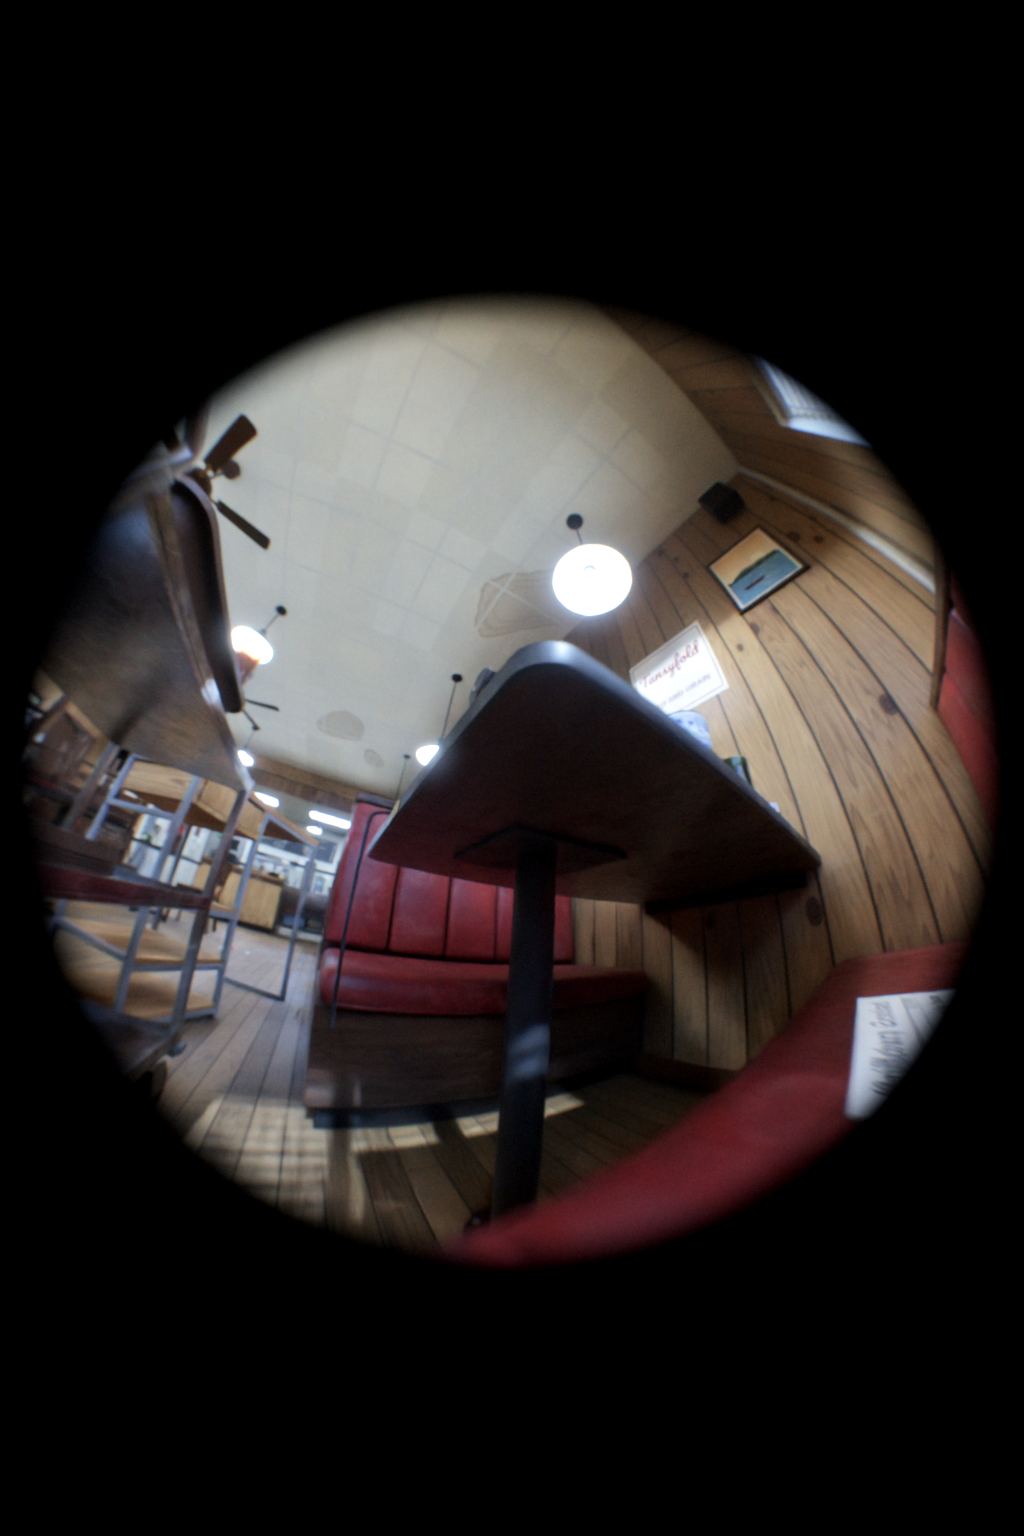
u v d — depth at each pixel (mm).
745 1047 650
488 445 1322
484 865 637
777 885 753
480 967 970
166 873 4363
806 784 782
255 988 1256
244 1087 482
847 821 642
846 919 568
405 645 2799
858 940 522
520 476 1489
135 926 546
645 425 1126
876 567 612
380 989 581
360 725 3968
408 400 1068
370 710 3686
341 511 1639
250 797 1104
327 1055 488
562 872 653
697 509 1500
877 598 616
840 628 735
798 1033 182
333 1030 521
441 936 1124
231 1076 503
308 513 1613
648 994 1020
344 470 1391
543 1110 350
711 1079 673
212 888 559
